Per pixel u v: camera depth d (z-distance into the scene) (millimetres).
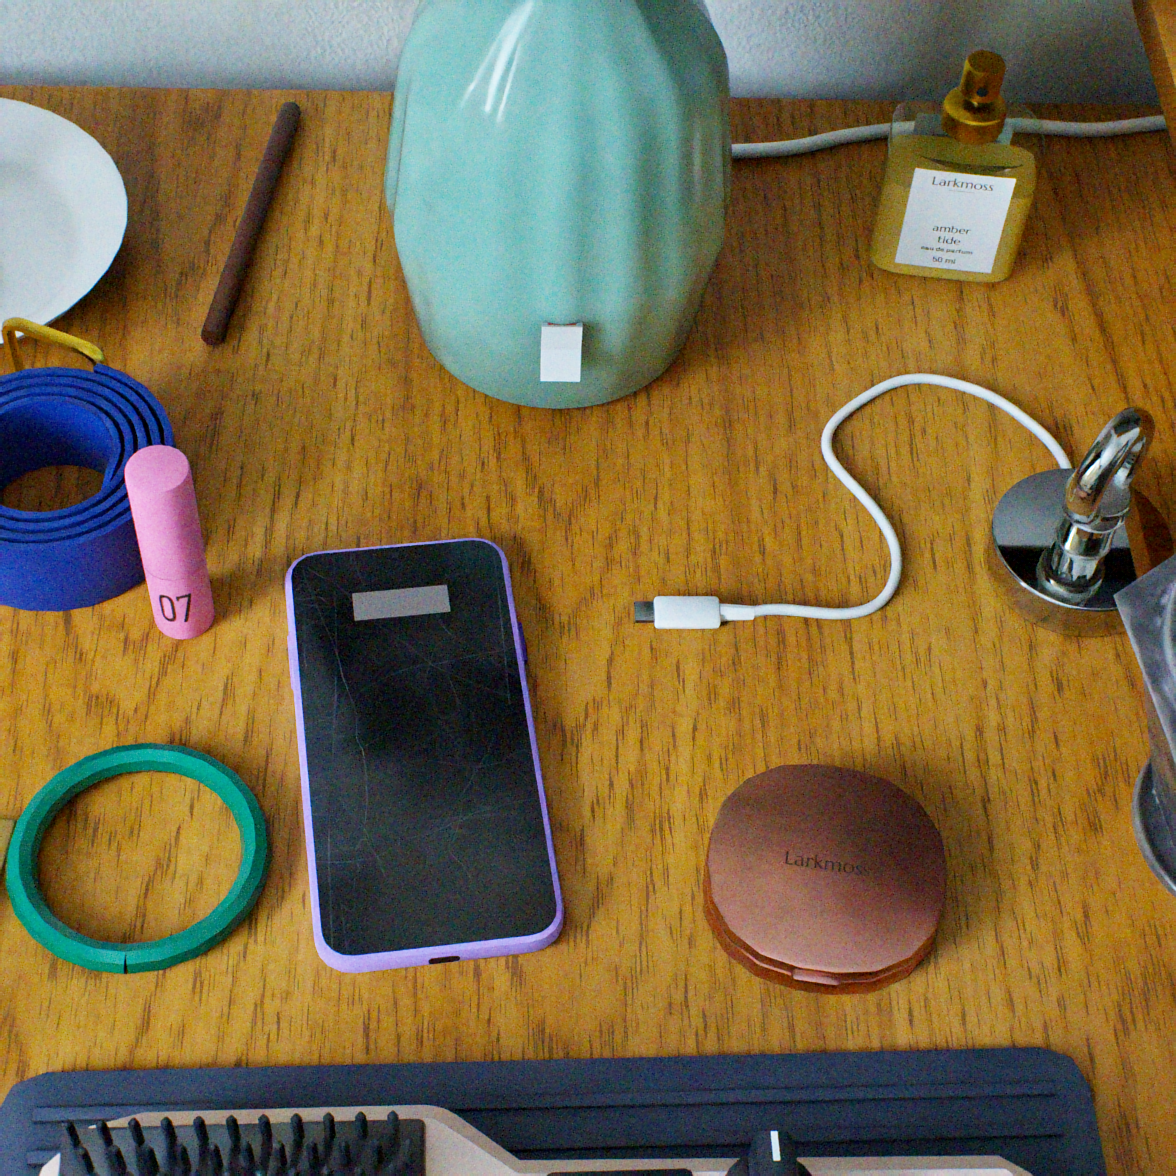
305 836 630
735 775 651
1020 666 681
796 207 804
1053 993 611
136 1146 535
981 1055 594
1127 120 836
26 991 596
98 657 665
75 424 692
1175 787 605
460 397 738
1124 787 655
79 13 831
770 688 671
